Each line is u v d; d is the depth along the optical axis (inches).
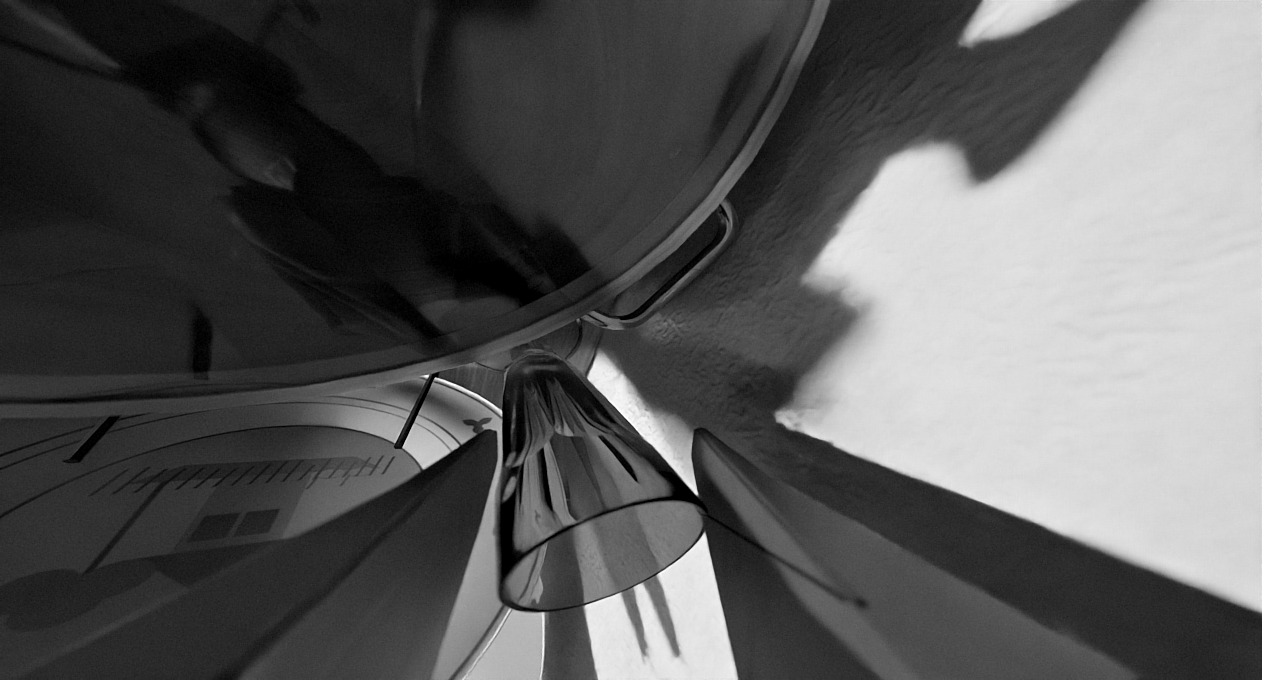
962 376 2.84
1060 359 2.40
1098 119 2.40
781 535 2.00
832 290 3.93
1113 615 2.07
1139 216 2.20
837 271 3.91
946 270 3.03
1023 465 2.48
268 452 5.49
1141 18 2.31
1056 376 2.40
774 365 4.48
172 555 4.16
